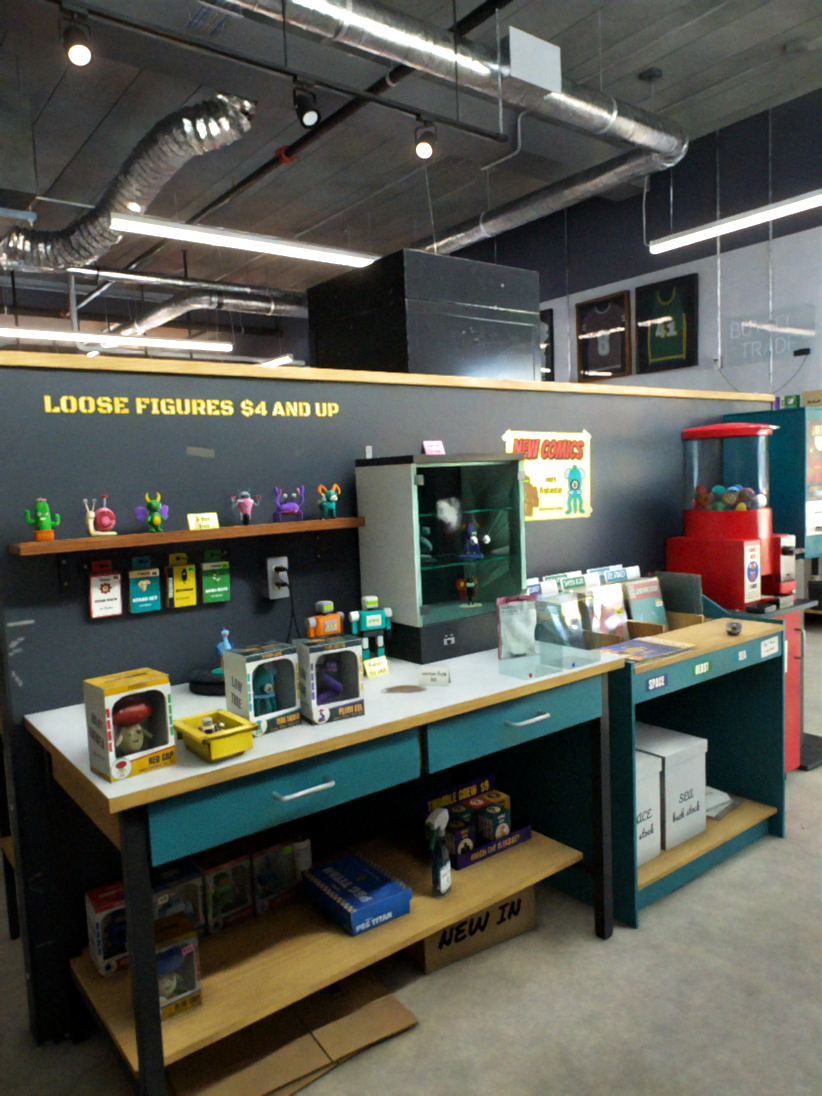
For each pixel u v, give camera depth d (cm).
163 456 189.9
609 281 750.4
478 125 580.2
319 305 283.1
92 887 184.5
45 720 168.8
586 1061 166.5
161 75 528.0
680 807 238.6
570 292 788.7
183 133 511.5
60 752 148.4
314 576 217.2
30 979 177.8
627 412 297.2
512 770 246.6
